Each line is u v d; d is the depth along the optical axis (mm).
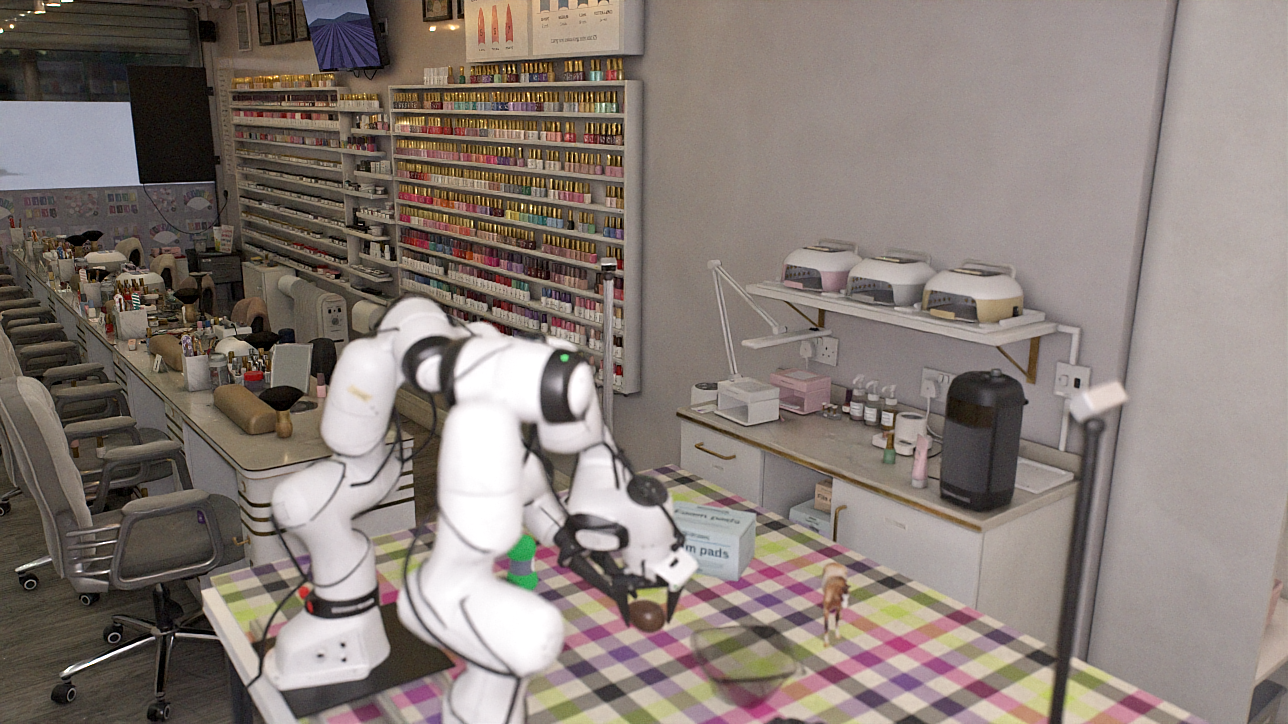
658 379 3792
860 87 2833
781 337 2824
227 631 1997
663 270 3668
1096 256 2359
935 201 2691
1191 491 2314
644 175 3674
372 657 1818
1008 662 1908
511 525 1279
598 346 3977
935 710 1753
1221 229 2178
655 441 3866
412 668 1819
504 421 1255
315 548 1744
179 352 3688
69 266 5463
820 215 3024
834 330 3048
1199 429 2279
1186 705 2399
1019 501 2322
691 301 3568
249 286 6972
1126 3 2218
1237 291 2171
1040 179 2442
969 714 1743
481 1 4233
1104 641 2544
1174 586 2379
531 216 4233
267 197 7142
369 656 1809
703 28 3308
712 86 3315
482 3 4229
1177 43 2193
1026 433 2577
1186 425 2300
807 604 2123
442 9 4679
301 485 1681
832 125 2934
